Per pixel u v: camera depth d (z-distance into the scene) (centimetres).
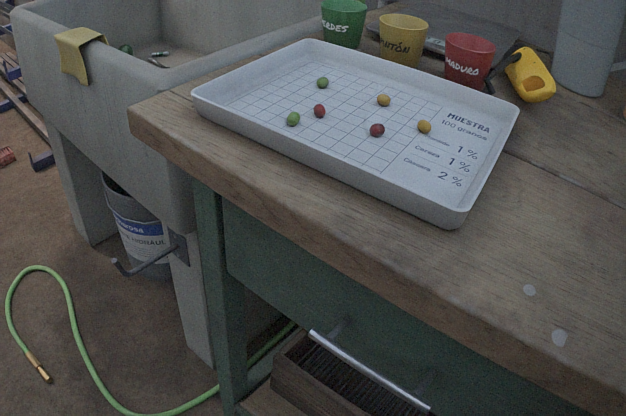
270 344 115.5
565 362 20.1
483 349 25.2
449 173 37.2
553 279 25.9
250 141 43.5
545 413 27.0
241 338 73.4
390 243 31.1
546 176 36.3
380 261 30.1
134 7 138.7
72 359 111.5
